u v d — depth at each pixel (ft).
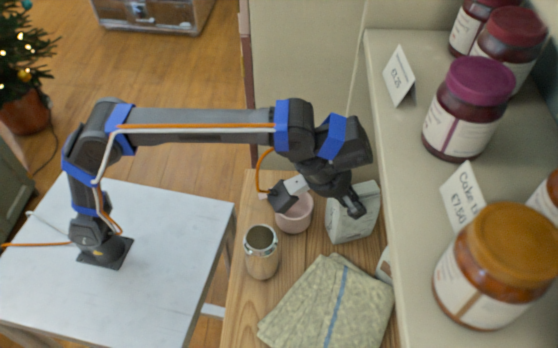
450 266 1.133
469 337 1.199
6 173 5.931
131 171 7.126
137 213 3.191
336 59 2.667
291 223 2.830
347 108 2.720
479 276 1.045
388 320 2.534
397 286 1.318
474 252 1.028
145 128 1.891
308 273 2.724
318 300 2.567
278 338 2.459
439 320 1.229
